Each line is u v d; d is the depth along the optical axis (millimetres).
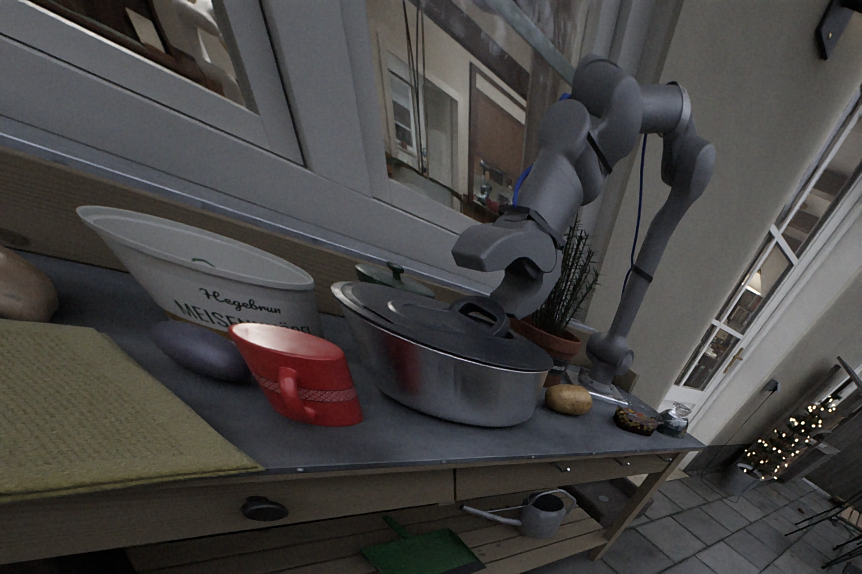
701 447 872
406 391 400
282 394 290
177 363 330
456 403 415
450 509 1087
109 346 299
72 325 311
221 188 470
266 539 778
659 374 1350
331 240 522
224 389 331
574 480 700
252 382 354
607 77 340
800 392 2597
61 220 353
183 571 666
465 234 377
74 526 272
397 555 884
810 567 2364
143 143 413
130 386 278
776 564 2180
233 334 271
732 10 560
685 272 978
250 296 341
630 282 621
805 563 2379
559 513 1067
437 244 653
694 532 2040
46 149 347
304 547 801
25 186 329
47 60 349
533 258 397
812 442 3408
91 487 218
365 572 818
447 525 1033
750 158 793
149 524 303
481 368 379
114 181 356
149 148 418
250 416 319
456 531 1030
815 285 1635
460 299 420
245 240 431
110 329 327
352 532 882
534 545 1125
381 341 348
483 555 1005
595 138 367
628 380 927
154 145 418
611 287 886
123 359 295
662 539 1833
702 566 1801
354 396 352
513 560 1039
